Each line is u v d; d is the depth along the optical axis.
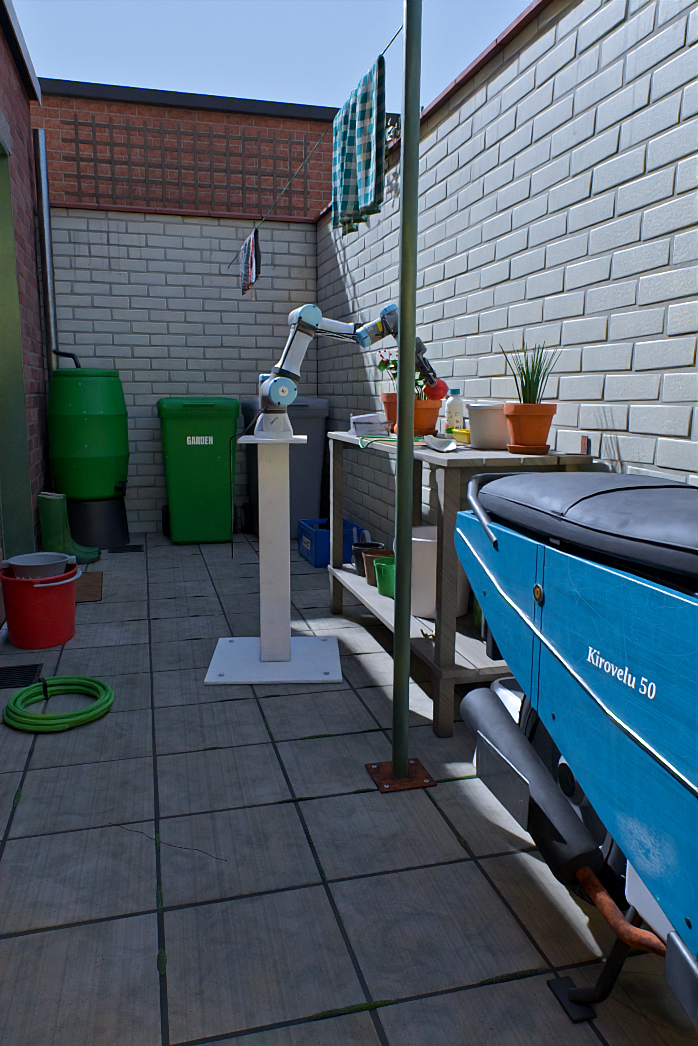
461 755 1.999
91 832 1.648
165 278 4.874
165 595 3.540
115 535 4.575
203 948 1.311
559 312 2.195
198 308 4.949
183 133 4.827
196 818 1.702
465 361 2.841
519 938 1.335
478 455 2.045
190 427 4.522
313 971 1.260
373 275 3.903
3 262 3.759
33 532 3.997
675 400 1.737
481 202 2.664
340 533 3.190
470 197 2.746
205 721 2.196
